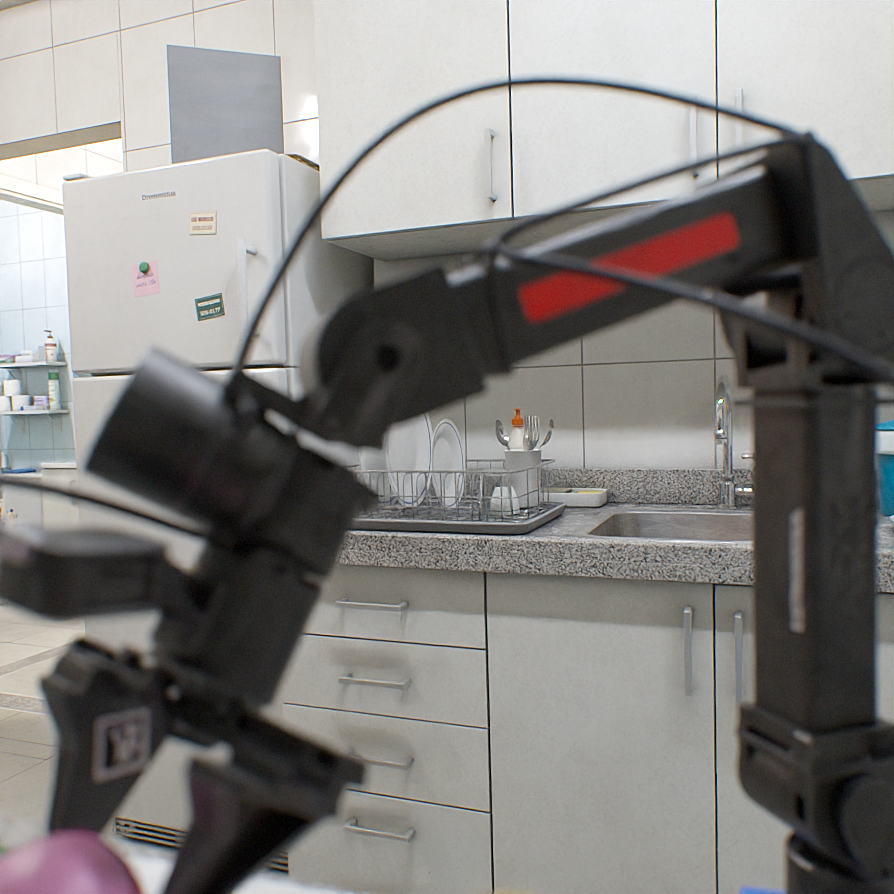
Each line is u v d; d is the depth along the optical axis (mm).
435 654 1555
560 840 1485
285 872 2001
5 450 5479
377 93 1781
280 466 343
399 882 1612
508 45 1677
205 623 325
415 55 1744
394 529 1591
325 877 1675
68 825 340
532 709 1490
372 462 1748
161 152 2755
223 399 344
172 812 2005
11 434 5450
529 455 1720
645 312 400
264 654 333
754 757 477
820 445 431
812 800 432
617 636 1426
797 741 439
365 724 1620
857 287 414
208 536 359
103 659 381
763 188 413
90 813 349
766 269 446
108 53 2812
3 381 5450
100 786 353
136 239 1944
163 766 2007
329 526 354
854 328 414
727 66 1521
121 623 2029
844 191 409
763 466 464
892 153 1431
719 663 1366
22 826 487
